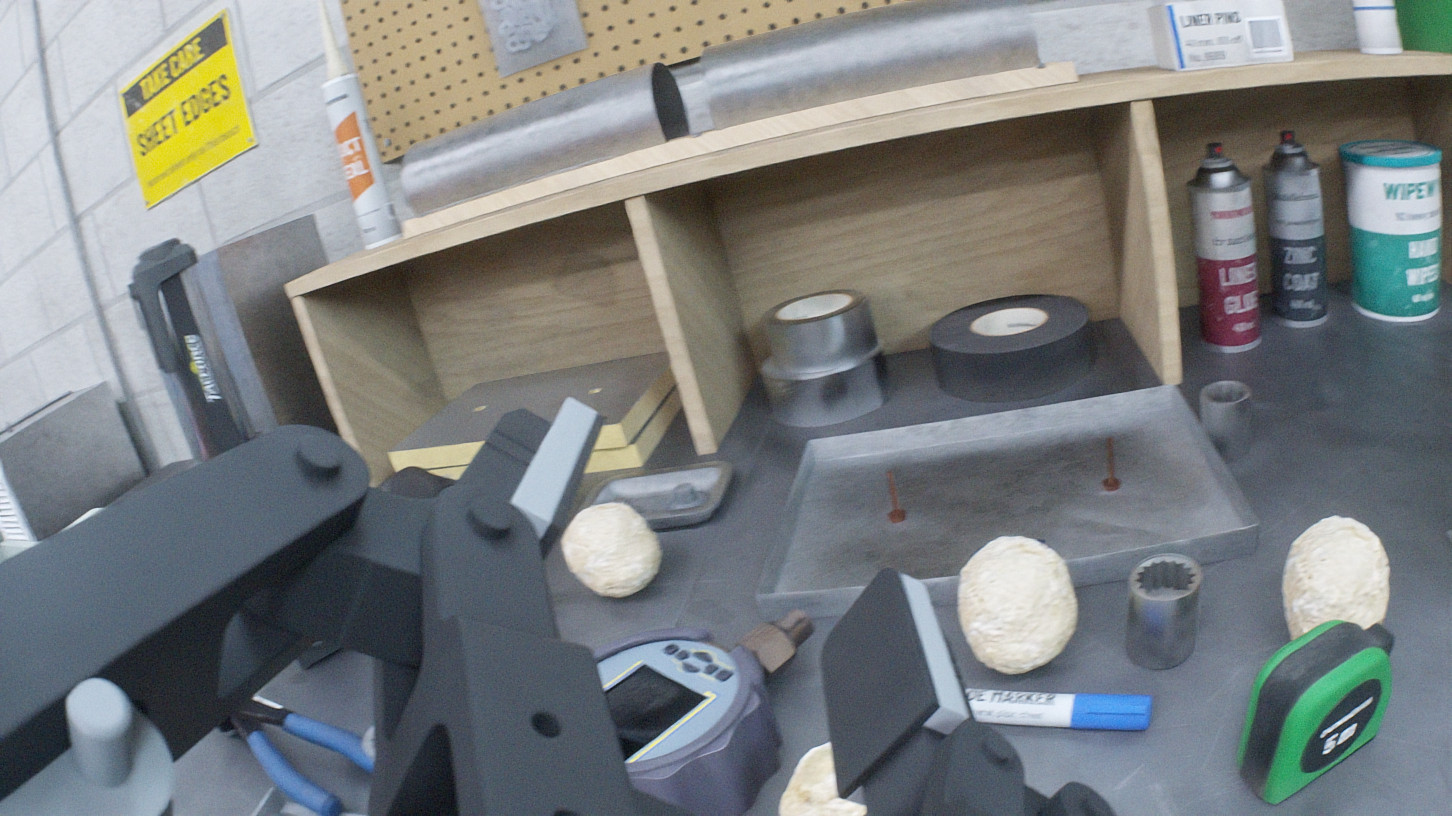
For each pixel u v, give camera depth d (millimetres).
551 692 58
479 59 899
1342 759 238
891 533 557
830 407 755
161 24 1008
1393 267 572
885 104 670
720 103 700
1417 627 283
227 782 419
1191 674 338
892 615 120
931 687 100
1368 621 269
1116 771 302
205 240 1137
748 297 913
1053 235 803
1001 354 687
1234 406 484
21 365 1483
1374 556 282
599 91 736
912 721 98
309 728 433
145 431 1373
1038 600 366
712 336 811
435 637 64
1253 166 711
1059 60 763
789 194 858
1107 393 660
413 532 80
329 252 1076
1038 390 690
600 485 715
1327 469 442
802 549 569
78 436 1191
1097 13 732
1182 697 326
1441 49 473
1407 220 544
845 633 132
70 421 1176
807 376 756
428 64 916
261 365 830
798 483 633
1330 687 221
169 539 52
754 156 652
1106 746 318
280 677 544
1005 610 369
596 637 526
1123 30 731
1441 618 278
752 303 915
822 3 789
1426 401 456
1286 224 629
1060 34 752
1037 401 687
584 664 63
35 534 1047
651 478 711
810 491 648
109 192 1169
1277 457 480
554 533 89
